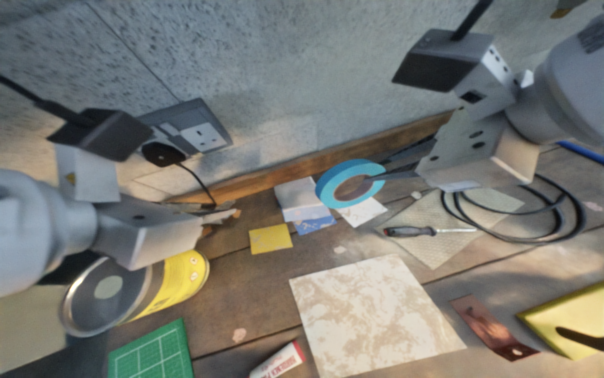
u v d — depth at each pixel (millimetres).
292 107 286
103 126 94
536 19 269
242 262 387
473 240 332
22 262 70
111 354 327
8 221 65
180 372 294
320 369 266
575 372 227
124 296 246
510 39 291
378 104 343
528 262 300
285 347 286
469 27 89
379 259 339
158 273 271
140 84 192
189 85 208
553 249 304
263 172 409
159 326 342
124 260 96
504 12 243
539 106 93
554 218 331
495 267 304
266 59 207
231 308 338
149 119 209
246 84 228
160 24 155
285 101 271
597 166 373
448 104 420
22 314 357
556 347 234
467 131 126
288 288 341
